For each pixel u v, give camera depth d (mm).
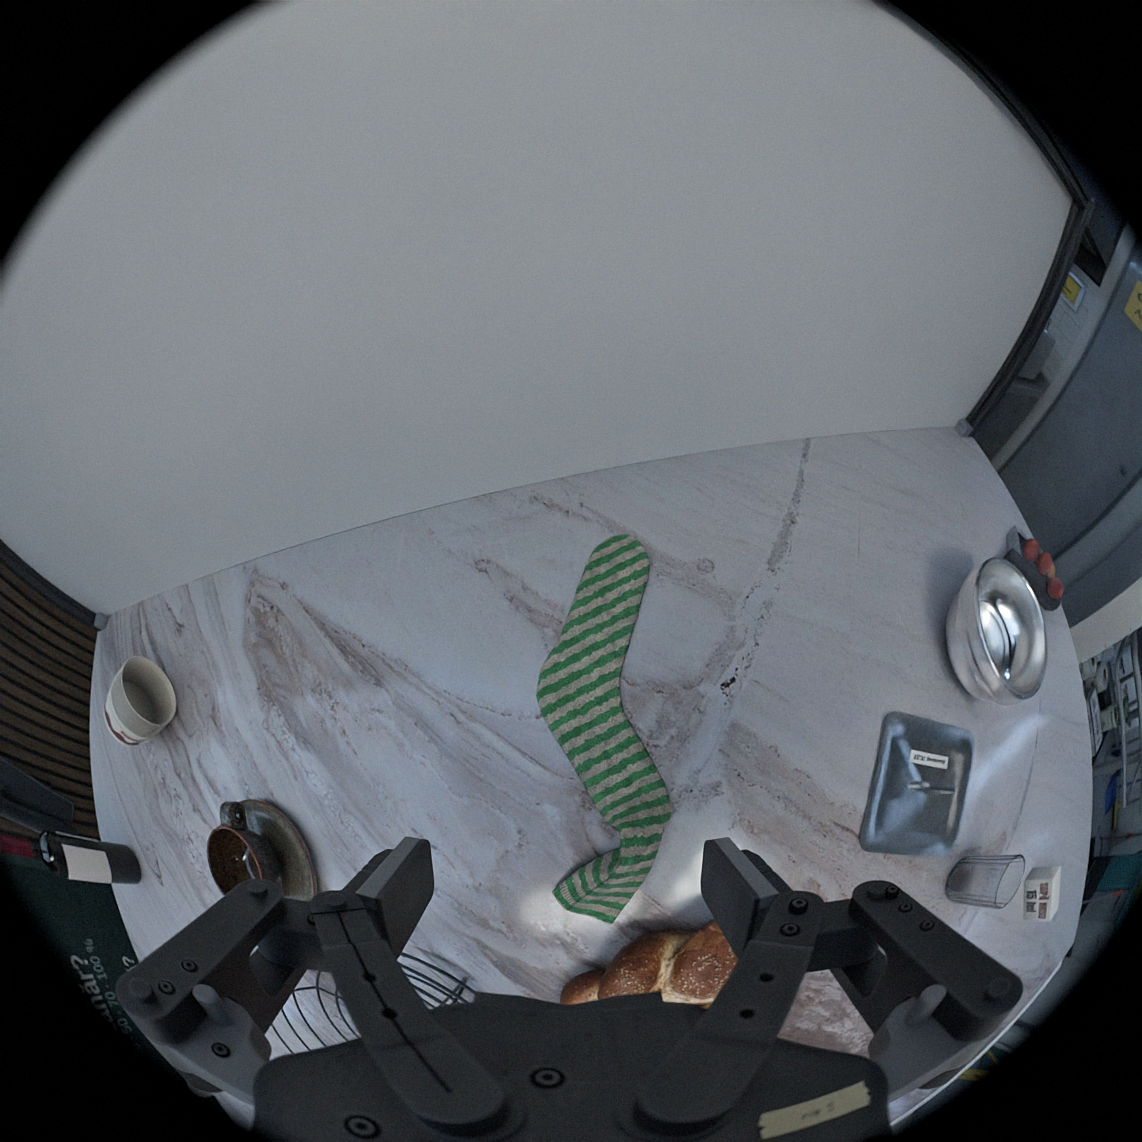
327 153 123
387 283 231
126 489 266
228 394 253
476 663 391
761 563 427
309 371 272
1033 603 284
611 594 410
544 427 410
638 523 456
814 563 424
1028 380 724
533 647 397
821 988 200
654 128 158
